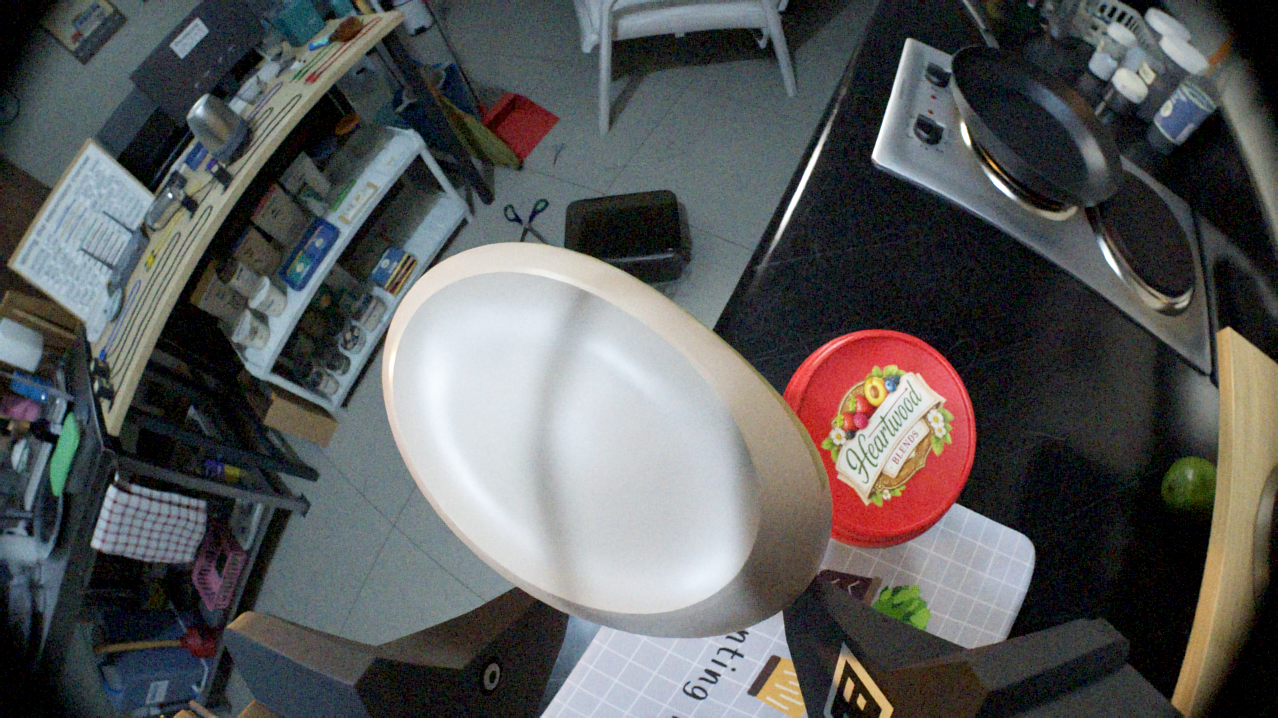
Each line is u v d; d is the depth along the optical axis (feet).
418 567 3.828
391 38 2.958
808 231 1.271
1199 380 0.825
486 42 6.720
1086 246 1.091
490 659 0.224
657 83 5.560
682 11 4.069
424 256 4.768
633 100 5.489
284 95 2.699
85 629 3.881
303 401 4.168
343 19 3.097
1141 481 0.797
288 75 2.868
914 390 0.711
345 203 3.845
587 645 0.972
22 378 1.778
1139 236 0.995
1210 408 0.779
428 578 3.779
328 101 4.552
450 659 0.204
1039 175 0.997
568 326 0.224
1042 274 1.100
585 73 5.864
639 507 0.205
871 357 0.745
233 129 2.284
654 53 5.837
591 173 5.114
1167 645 0.583
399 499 4.096
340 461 4.336
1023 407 0.984
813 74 5.302
